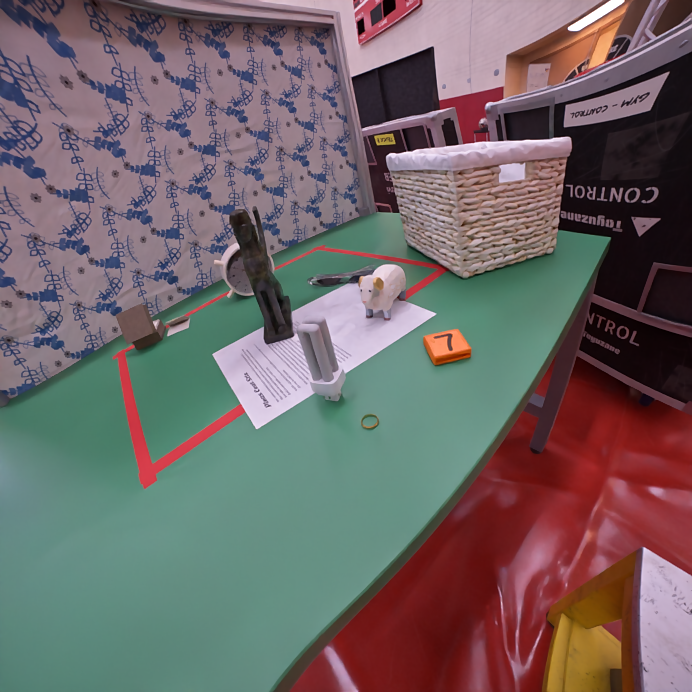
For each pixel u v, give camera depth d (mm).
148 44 513
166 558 222
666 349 756
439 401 311
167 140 599
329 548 214
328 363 309
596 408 1011
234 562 214
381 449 281
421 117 993
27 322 529
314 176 887
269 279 436
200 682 155
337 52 754
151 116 558
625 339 858
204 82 598
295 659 155
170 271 714
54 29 447
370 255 699
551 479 859
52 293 546
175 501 272
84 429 397
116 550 233
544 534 735
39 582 224
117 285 637
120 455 338
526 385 297
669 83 480
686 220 534
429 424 291
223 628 174
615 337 890
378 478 257
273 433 326
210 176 696
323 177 908
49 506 288
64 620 197
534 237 503
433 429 285
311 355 307
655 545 654
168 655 167
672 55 469
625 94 519
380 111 5601
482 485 921
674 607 306
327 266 700
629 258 656
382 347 407
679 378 753
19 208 473
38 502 296
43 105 457
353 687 573
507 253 503
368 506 237
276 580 199
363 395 344
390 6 7309
